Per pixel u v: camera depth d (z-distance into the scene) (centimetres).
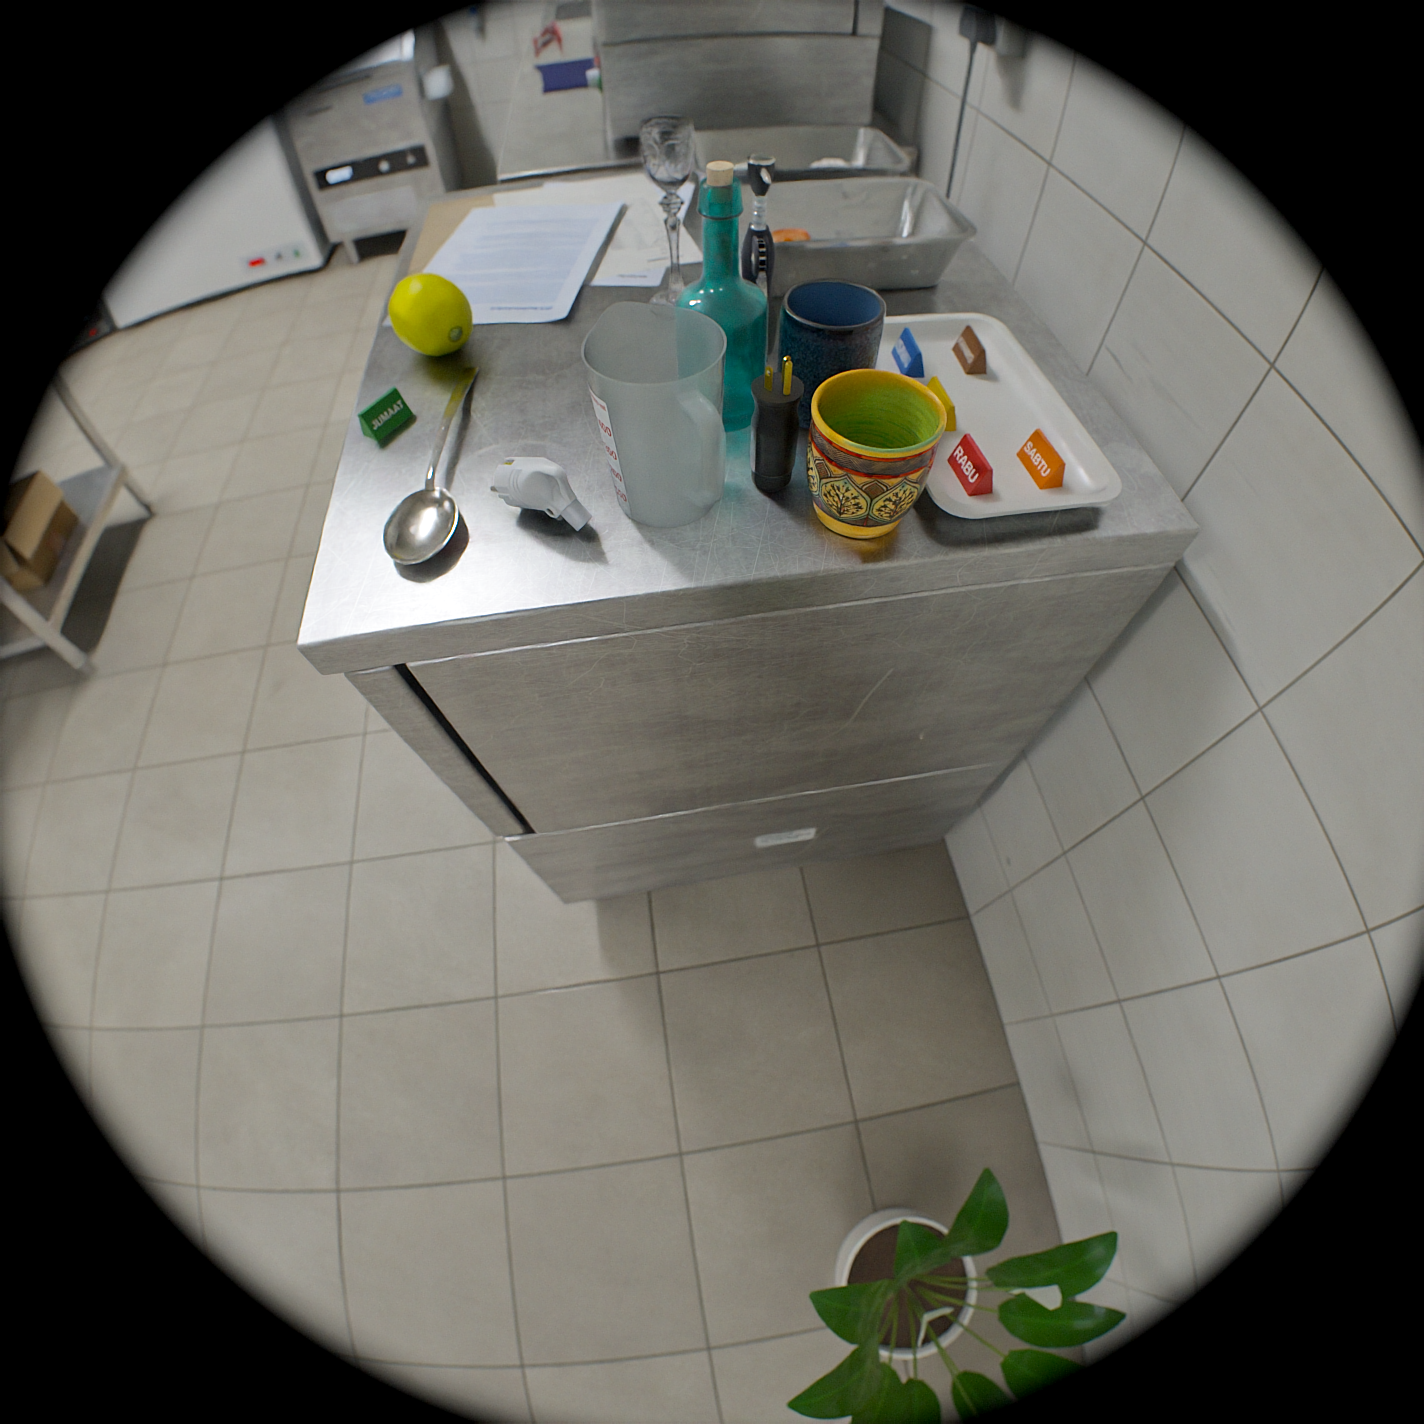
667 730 62.8
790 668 56.6
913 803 94.4
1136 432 61.1
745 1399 83.9
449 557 47.2
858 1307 56.7
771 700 61.0
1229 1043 58.0
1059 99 57.7
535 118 99.0
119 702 147.0
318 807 133.3
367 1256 93.3
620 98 82.5
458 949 119.2
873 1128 104.1
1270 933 52.5
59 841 128.5
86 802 133.4
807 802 86.7
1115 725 72.3
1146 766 67.8
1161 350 55.4
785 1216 97.8
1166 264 51.9
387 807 133.3
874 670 59.2
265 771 137.5
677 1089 107.6
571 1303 91.2
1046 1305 52.8
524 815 75.1
